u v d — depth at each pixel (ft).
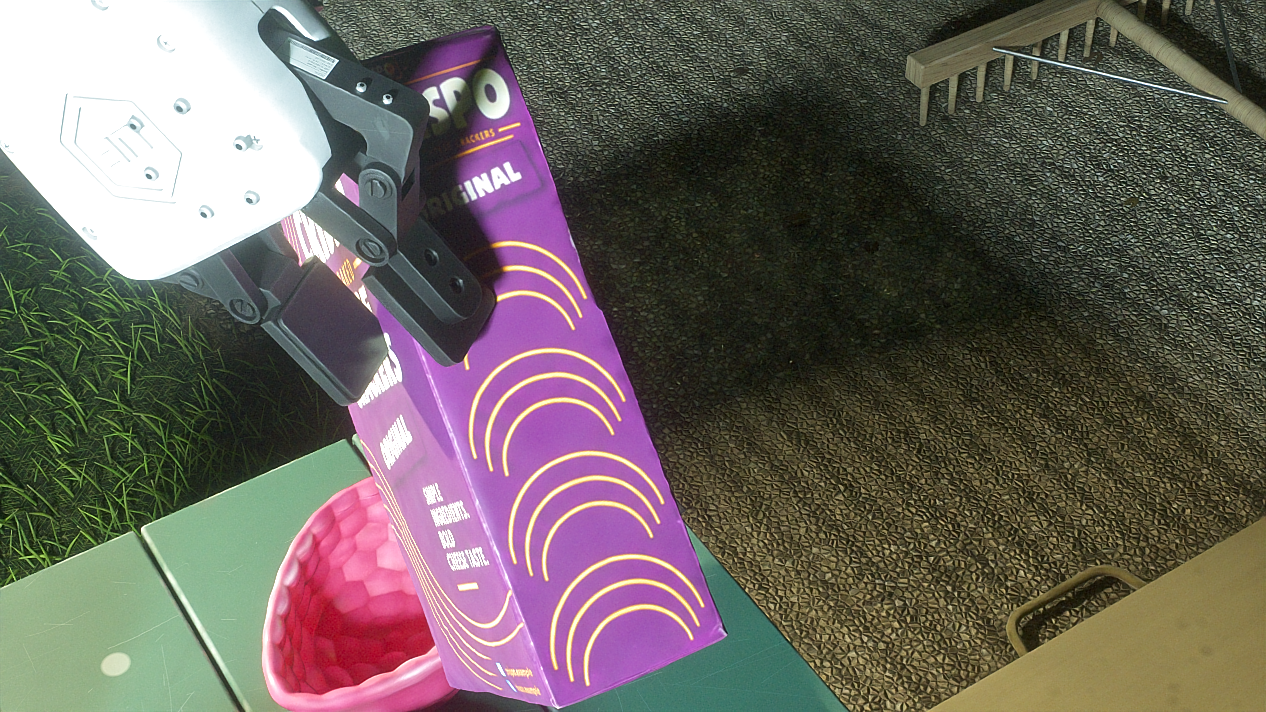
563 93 7.194
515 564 1.866
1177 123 7.028
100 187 1.754
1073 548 5.504
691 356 6.114
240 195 1.693
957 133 6.991
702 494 5.670
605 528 1.896
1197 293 6.326
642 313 6.269
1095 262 6.446
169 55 1.607
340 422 5.921
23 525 5.613
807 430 5.865
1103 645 5.130
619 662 1.880
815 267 6.436
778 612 5.336
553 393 1.899
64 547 5.538
